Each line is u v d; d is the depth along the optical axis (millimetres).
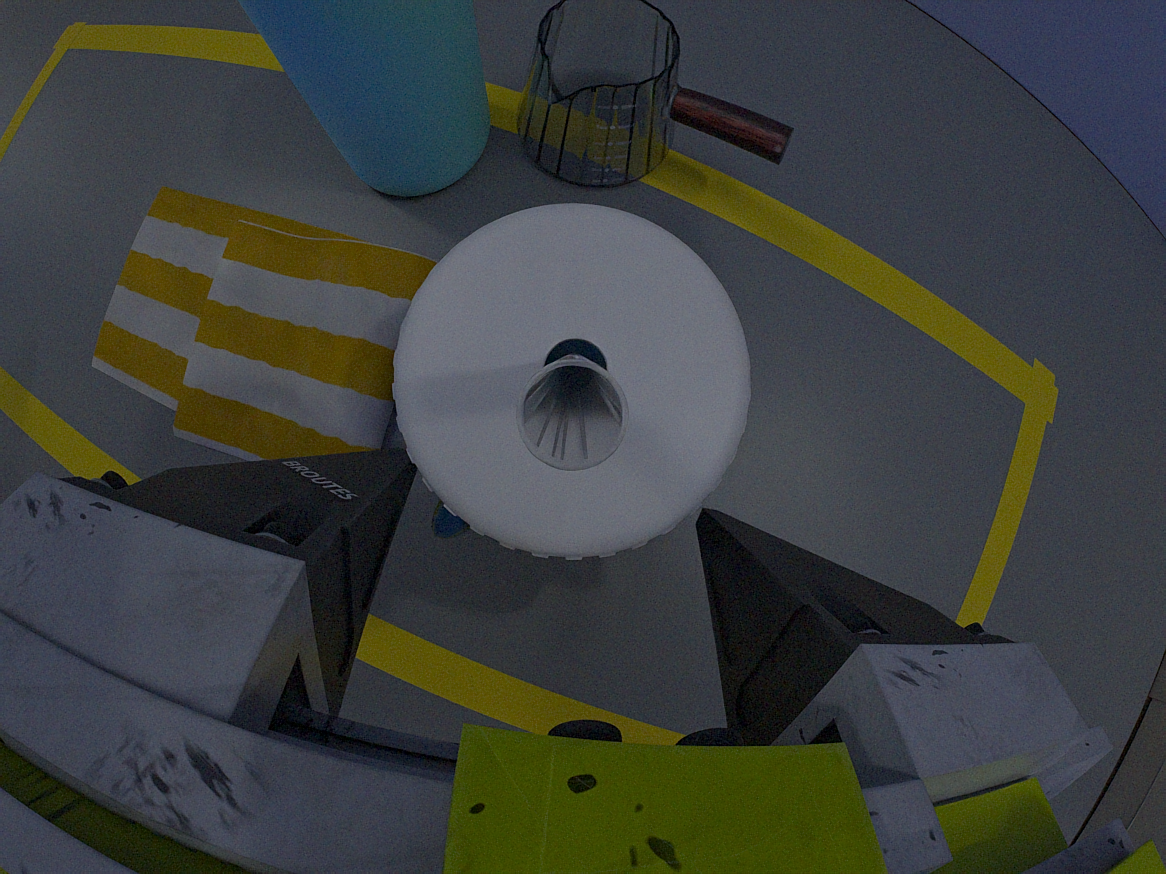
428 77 152
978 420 252
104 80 221
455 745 52
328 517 66
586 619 235
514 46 240
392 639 229
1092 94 225
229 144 228
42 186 217
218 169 228
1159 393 270
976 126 260
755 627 86
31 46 213
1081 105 241
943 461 250
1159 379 270
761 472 242
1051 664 255
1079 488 258
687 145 245
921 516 248
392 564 230
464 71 166
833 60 253
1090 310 263
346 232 232
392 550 230
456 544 232
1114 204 271
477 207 237
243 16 230
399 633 229
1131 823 956
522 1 241
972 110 261
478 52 172
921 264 252
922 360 250
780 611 80
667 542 239
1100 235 268
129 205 223
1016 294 257
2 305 213
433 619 231
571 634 235
